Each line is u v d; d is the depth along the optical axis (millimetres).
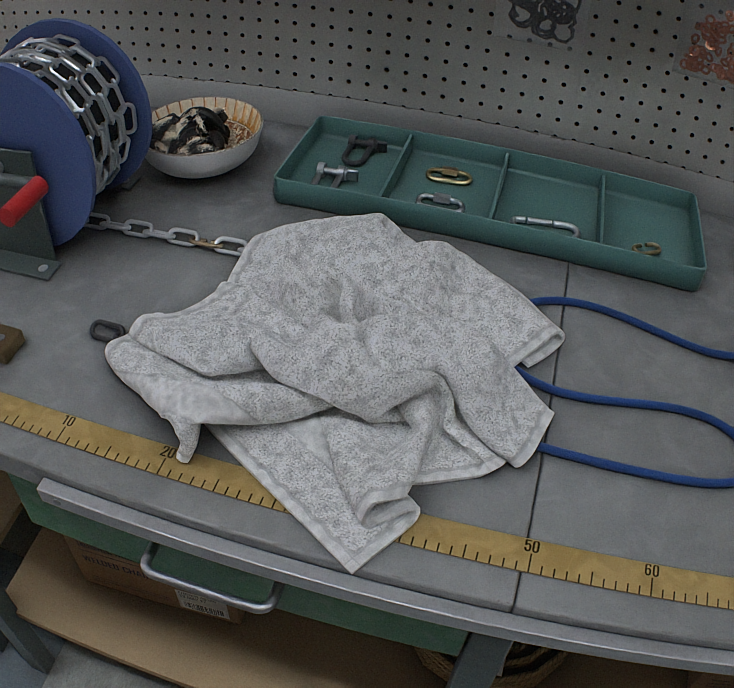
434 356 611
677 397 680
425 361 611
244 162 947
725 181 893
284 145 981
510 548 560
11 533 1483
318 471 603
